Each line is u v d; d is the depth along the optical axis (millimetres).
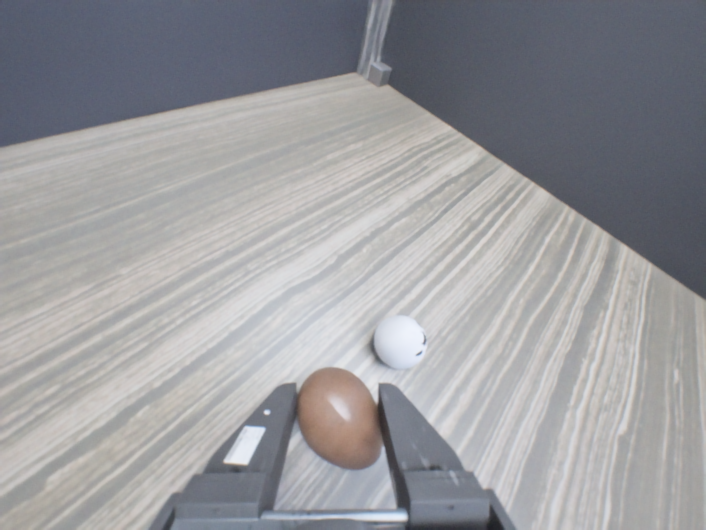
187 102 375
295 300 247
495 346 263
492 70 414
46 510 145
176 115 365
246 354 212
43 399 171
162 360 198
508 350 263
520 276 325
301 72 473
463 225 357
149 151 316
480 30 397
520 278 323
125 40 284
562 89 366
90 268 225
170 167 308
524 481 201
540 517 190
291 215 304
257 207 301
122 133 324
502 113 437
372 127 454
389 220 333
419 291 281
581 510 198
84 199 261
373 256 295
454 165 439
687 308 357
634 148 344
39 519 143
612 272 366
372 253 297
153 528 88
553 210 424
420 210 356
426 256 311
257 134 377
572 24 325
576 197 424
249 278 250
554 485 204
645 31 288
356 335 240
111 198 268
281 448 130
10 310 195
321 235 297
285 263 267
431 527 95
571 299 321
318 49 464
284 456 138
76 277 218
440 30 437
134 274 230
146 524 150
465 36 416
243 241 271
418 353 190
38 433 162
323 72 508
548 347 275
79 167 282
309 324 237
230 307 231
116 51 286
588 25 316
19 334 188
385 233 319
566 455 218
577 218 426
